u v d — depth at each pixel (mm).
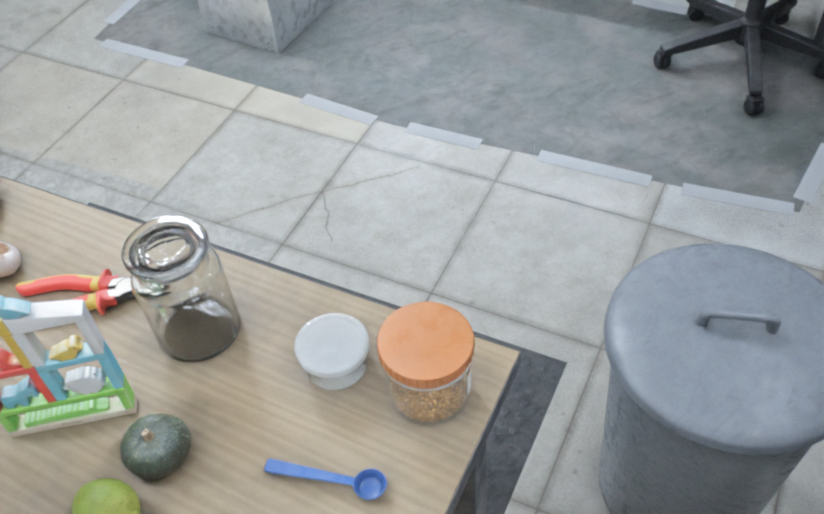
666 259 1511
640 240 2287
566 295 2178
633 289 1470
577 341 2083
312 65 2891
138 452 884
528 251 2284
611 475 1680
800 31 2860
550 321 2127
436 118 2669
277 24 2882
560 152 2533
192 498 897
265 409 964
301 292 1074
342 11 3098
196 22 3105
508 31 2956
